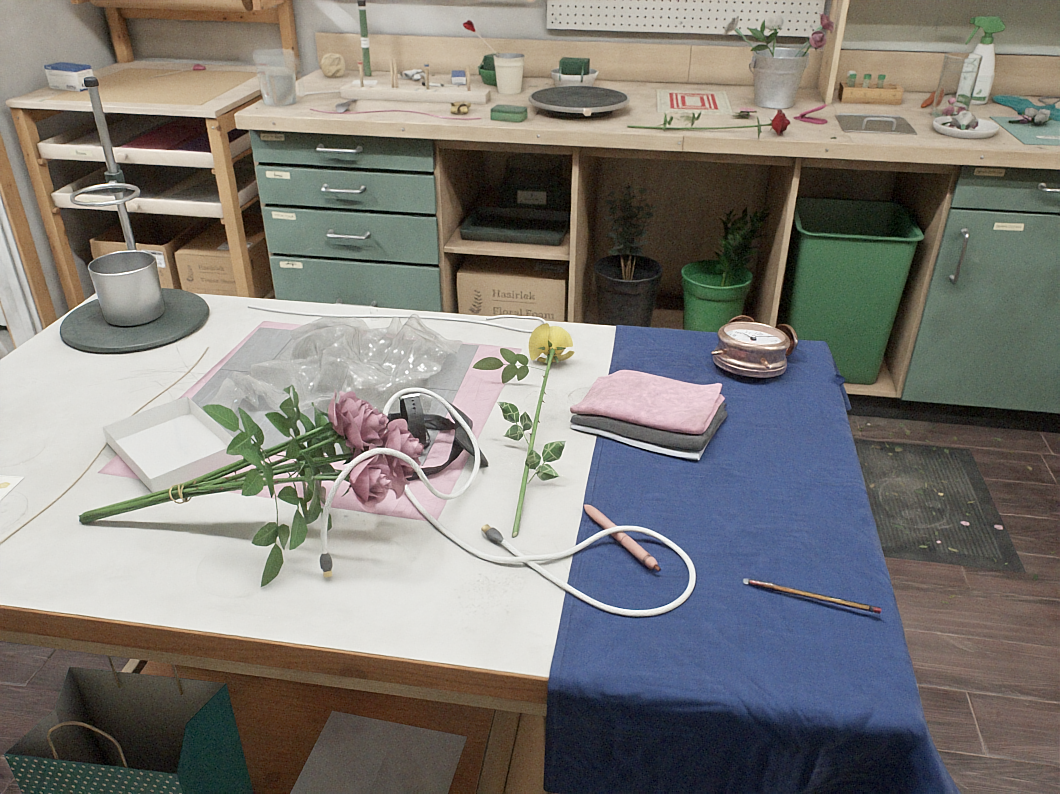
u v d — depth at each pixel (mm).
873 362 2768
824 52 2833
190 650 893
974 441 2757
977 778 1741
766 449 1152
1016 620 2105
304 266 2870
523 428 1132
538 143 2487
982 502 2487
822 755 810
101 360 1351
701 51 2924
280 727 1534
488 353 1376
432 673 851
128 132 3016
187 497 991
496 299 2914
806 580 942
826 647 861
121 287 1381
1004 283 2526
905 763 799
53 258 3059
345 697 1590
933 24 2784
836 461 1128
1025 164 2306
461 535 1003
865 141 2367
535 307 2906
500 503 1054
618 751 852
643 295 2893
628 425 1163
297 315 1489
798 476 1102
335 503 1052
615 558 970
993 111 2659
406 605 908
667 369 1333
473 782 1444
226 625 884
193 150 2834
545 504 1053
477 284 2898
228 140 2714
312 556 972
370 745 1503
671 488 1079
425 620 891
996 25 2625
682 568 957
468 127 2496
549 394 1271
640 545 989
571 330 1446
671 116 2416
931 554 2298
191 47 3225
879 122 2526
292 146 2668
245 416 939
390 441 947
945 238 2489
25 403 1243
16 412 1223
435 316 1488
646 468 1115
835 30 2658
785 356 1323
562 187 3046
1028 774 1750
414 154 2618
